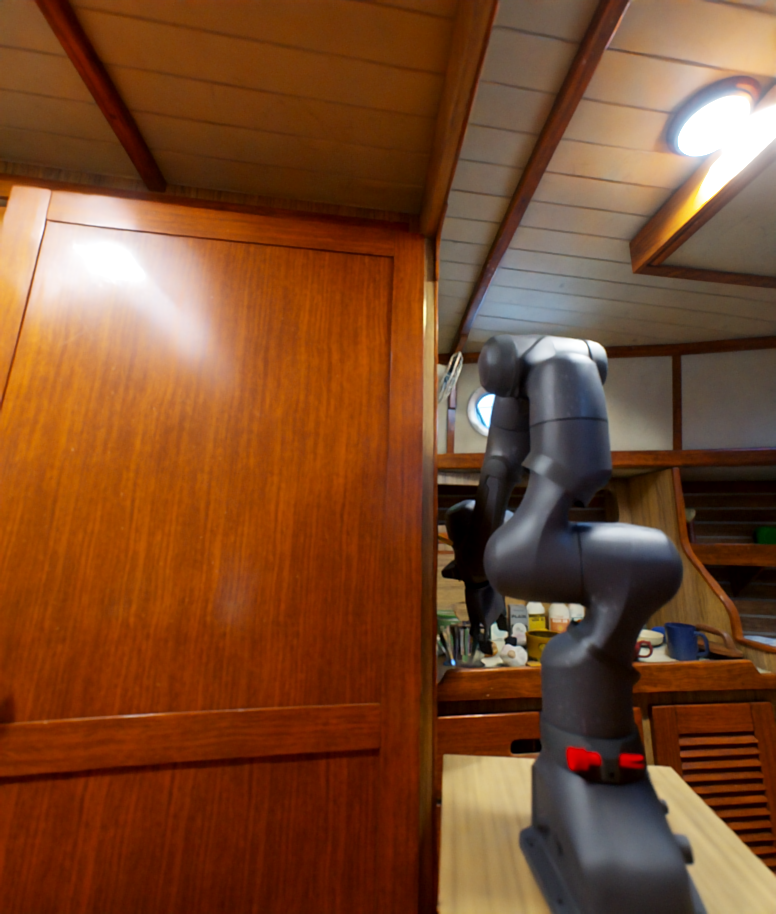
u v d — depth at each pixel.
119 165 0.856
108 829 0.562
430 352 0.799
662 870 0.392
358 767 0.618
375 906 0.583
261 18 0.614
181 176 0.878
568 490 0.535
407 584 0.681
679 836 0.439
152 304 0.725
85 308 0.707
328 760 0.614
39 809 0.556
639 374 1.482
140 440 0.673
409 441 0.734
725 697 1.031
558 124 0.737
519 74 0.680
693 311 1.307
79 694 0.589
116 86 0.712
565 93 0.688
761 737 1.005
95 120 0.769
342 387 0.742
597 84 0.694
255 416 0.709
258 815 0.588
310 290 0.774
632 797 0.440
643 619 0.505
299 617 0.651
